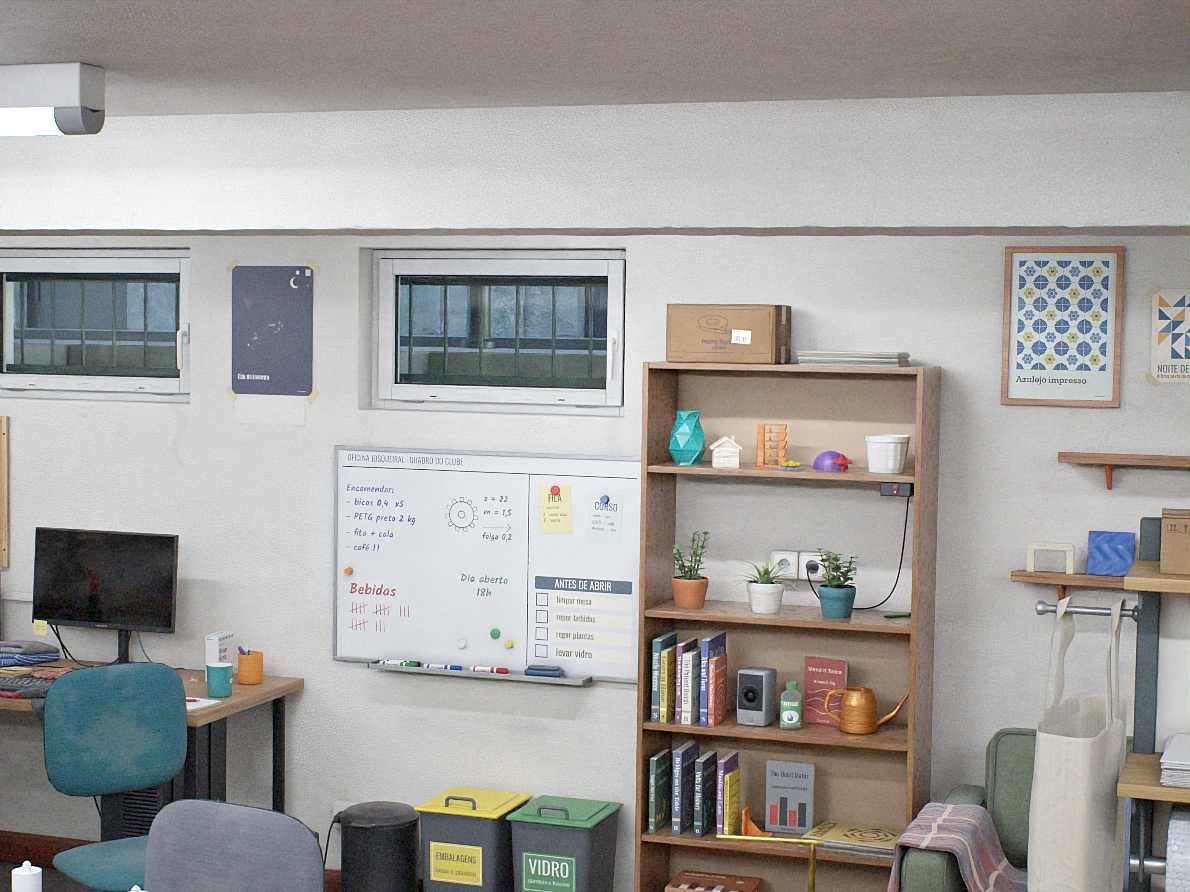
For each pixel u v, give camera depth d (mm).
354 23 2619
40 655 6633
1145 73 3004
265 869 3742
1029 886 2761
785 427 5712
